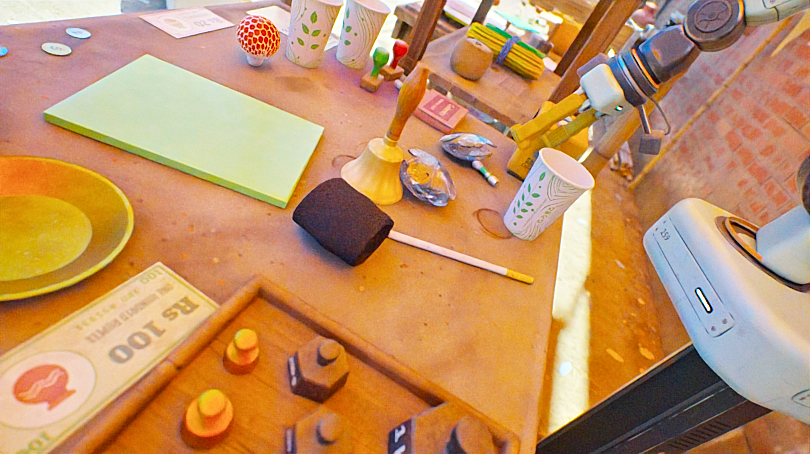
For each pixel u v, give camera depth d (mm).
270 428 271
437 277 450
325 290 378
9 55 433
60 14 1988
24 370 247
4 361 246
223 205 402
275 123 517
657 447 668
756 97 2511
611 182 3348
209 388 274
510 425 354
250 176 431
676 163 3007
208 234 371
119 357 272
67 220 325
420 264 454
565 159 560
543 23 2578
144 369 273
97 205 338
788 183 1853
